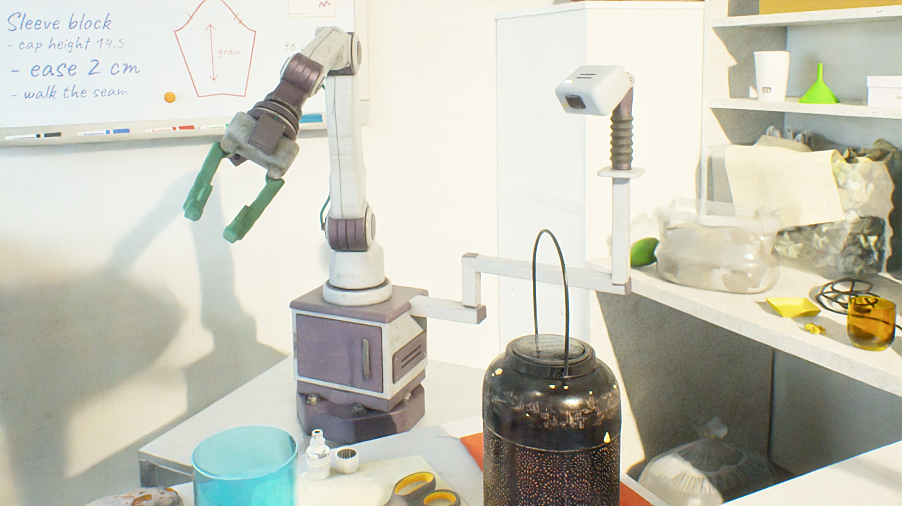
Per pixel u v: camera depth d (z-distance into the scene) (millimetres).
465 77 2372
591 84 1038
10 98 1853
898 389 1258
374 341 1256
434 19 2312
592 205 2035
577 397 710
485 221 2446
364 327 1263
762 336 1515
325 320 1298
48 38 1876
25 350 1945
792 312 1542
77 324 1990
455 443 1081
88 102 1925
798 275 1846
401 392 1307
